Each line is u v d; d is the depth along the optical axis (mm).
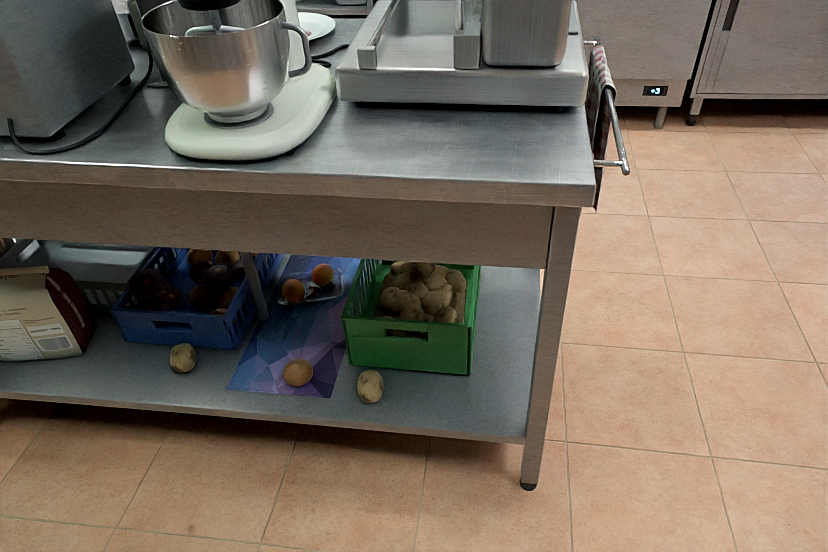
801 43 2480
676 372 1703
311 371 1447
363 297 1607
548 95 996
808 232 2161
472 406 1392
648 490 1437
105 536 1406
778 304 1893
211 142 924
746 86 2613
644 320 1861
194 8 847
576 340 1808
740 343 1777
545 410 1247
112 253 1873
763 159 2546
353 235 1035
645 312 1887
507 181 870
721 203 2318
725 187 2399
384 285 1678
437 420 1367
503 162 910
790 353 1742
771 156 2561
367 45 1019
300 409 1405
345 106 1080
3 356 1540
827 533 1351
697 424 1571
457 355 1414
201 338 1535
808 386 1652
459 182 881
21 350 1525
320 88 1058
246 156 921
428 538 1368
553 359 1147
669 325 1841
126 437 1609
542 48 955
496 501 1429
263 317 1628
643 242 2155
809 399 1620
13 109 957
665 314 1878
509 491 1446
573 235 961
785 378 1674
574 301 1937
